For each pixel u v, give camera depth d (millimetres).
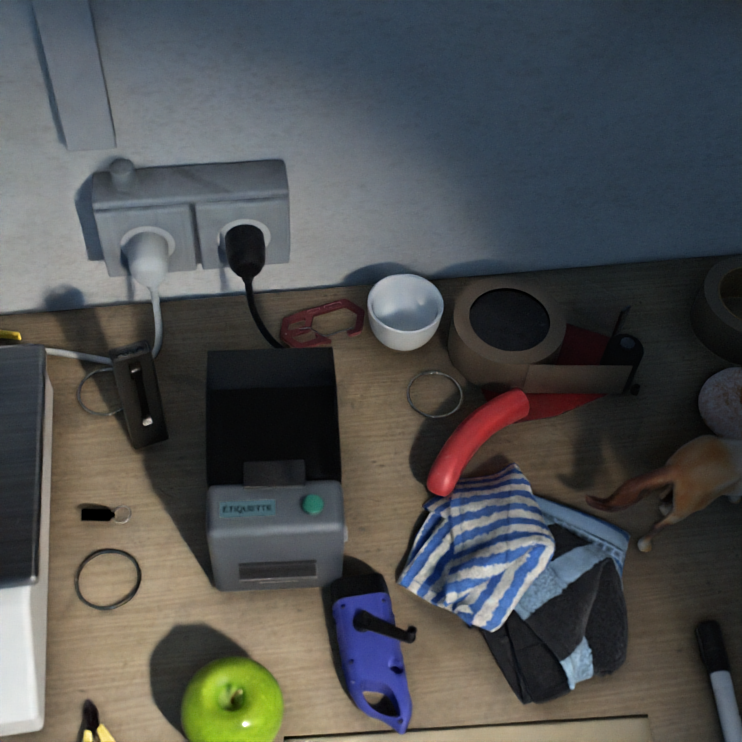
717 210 1124
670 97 983
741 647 904
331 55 889
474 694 871
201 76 887
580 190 1068
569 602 862
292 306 1101
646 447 1018
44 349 928
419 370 1060
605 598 882
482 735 851
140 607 902
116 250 961
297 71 897
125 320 1080
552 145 1011
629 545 956
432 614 910
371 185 1019
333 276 1121
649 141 1025
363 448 1004
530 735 853
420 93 936
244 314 1092
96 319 1080
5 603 809
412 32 882
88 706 843
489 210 1072
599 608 883
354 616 871
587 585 866
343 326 1088
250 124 937
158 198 934
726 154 1056
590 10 889
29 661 808
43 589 871
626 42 923
